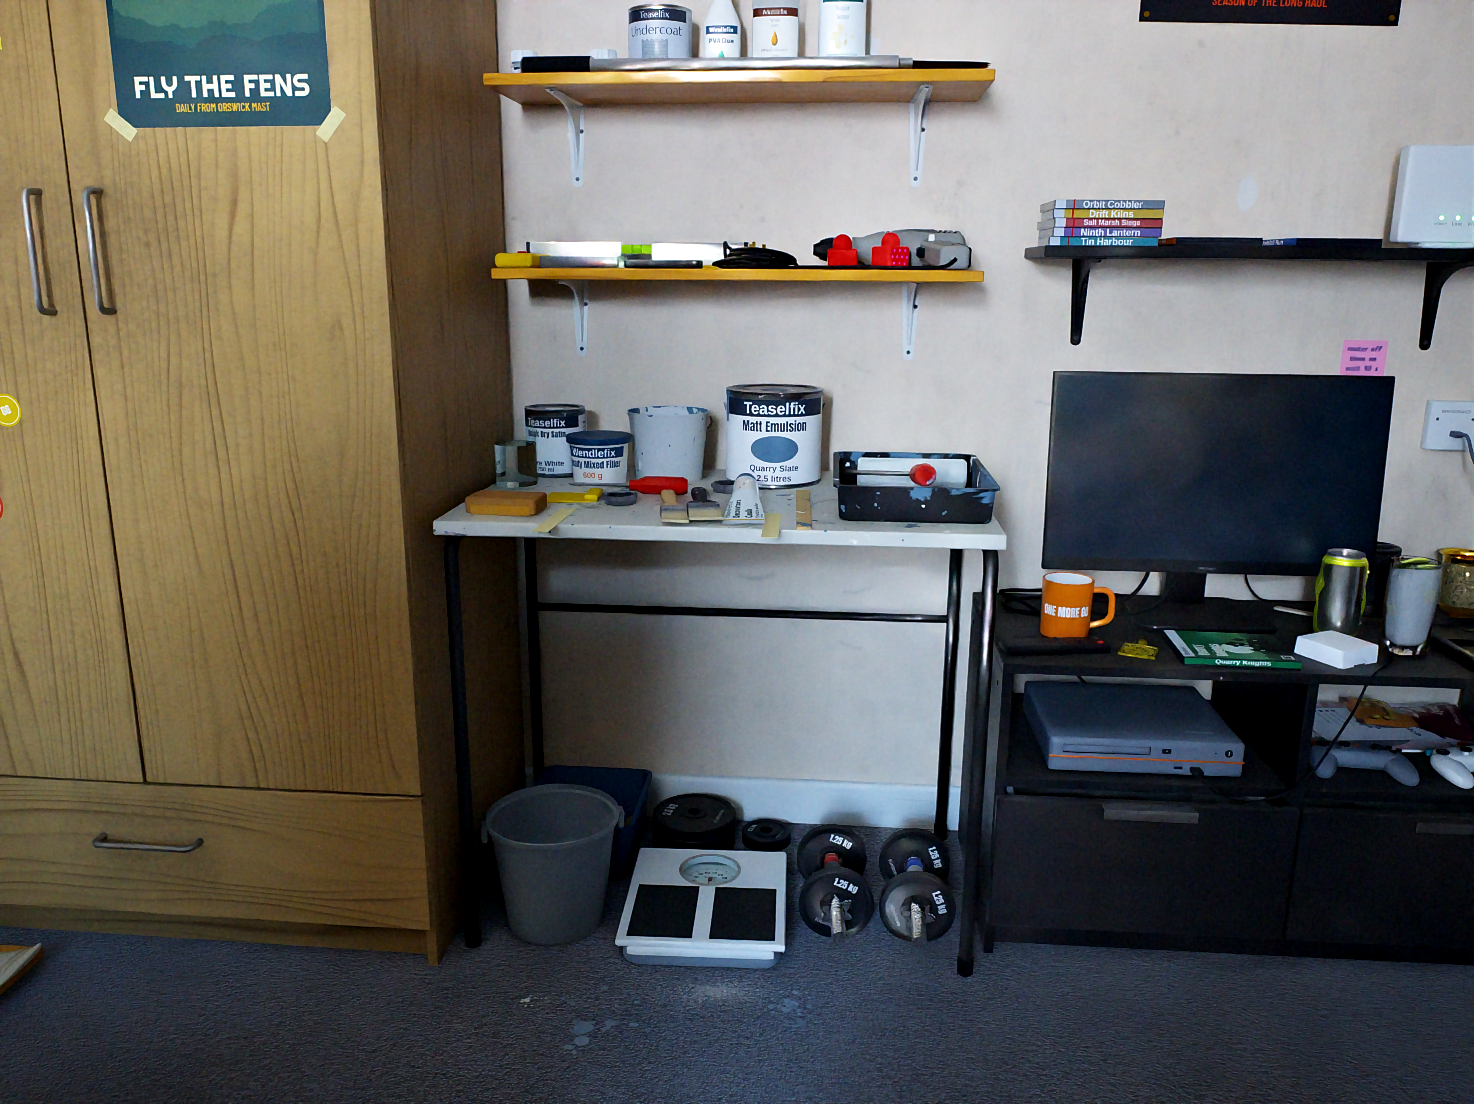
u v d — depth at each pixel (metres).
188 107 1.481
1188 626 1.850
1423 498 2.016
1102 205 1.779
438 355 1.717
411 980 1.751
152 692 1.696
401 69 1.538
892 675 2.187
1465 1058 1.582
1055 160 1.936
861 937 1.874
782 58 1.749
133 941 1.846
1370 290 1.940
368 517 1.598
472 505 1.688
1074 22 1.881
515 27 1.962
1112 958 1.818
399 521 1.595
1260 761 1.832
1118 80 1.896
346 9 1.435
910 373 2.045
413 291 1.607
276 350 1.551
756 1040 1.620
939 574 2.130
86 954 1.809
